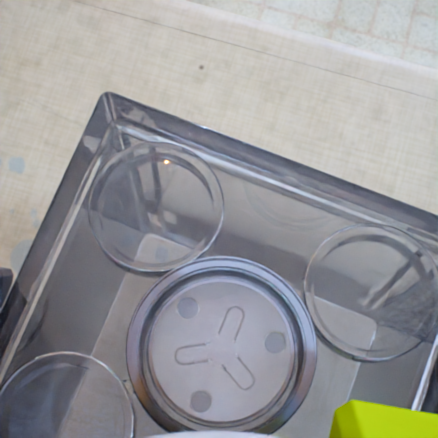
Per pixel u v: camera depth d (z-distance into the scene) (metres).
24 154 0.285
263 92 0.291
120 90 0.290
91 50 0.294
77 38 0.294
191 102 0.290
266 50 0.294
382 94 0.291
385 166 0.285
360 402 0.098
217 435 0.083
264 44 0.295
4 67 0.292
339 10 1.304
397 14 1.304
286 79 0.292
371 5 1.307
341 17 1.302
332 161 0.285
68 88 0.290
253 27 0.296
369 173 0.285
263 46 0.294
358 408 0.097
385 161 0.286
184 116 0.288
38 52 0.293
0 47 0.293
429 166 0.285
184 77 0.292
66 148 0.286
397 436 0.092
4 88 0.290
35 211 0.281
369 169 0.285
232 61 0.293
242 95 0.290
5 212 0.280
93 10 0.297
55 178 0.283
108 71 0.292
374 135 0.288
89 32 0.295
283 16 1.301
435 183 0.284
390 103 0.290
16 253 0.277
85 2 0.298
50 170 0.284
